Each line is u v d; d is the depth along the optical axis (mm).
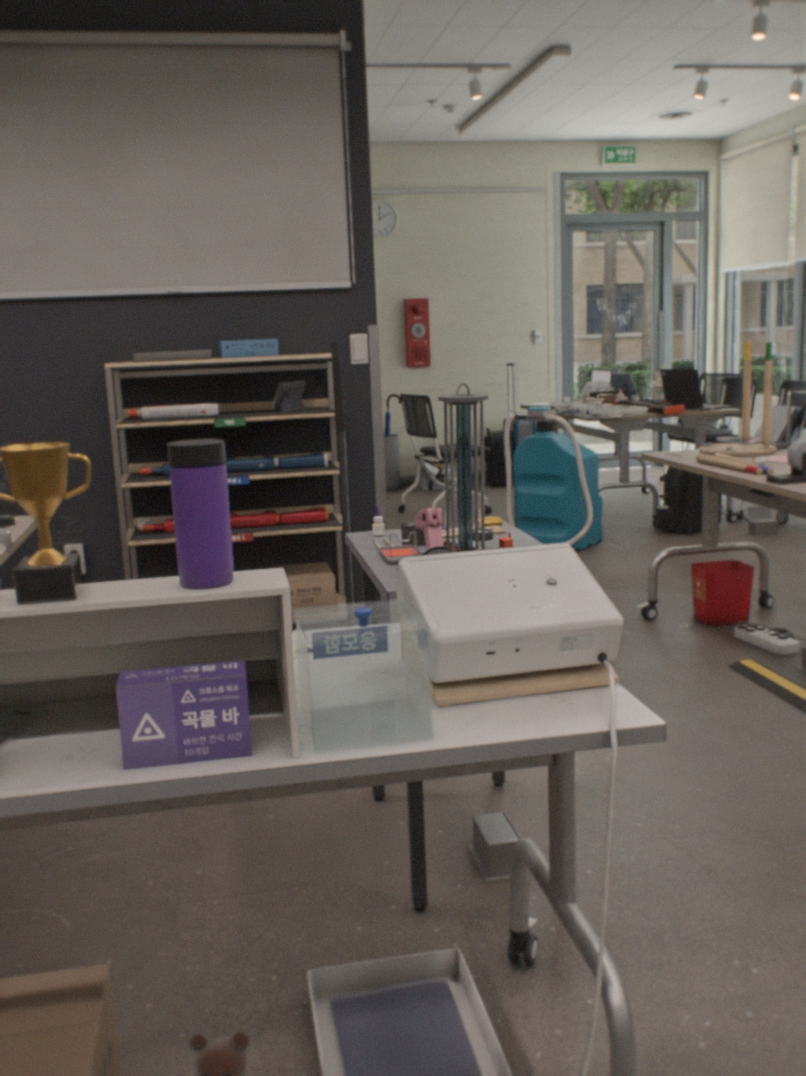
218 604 1334
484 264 8489
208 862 2480
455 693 1456
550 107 7171
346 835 2586
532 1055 1770
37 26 3914
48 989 1654
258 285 4208
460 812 2685
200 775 1251
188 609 1328
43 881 2423
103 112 3997
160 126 4042
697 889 2270
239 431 4330
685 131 8262
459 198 8354
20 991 1652
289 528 4085
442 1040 1774
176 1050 1821
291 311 4278
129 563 3998
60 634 1304
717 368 8988
